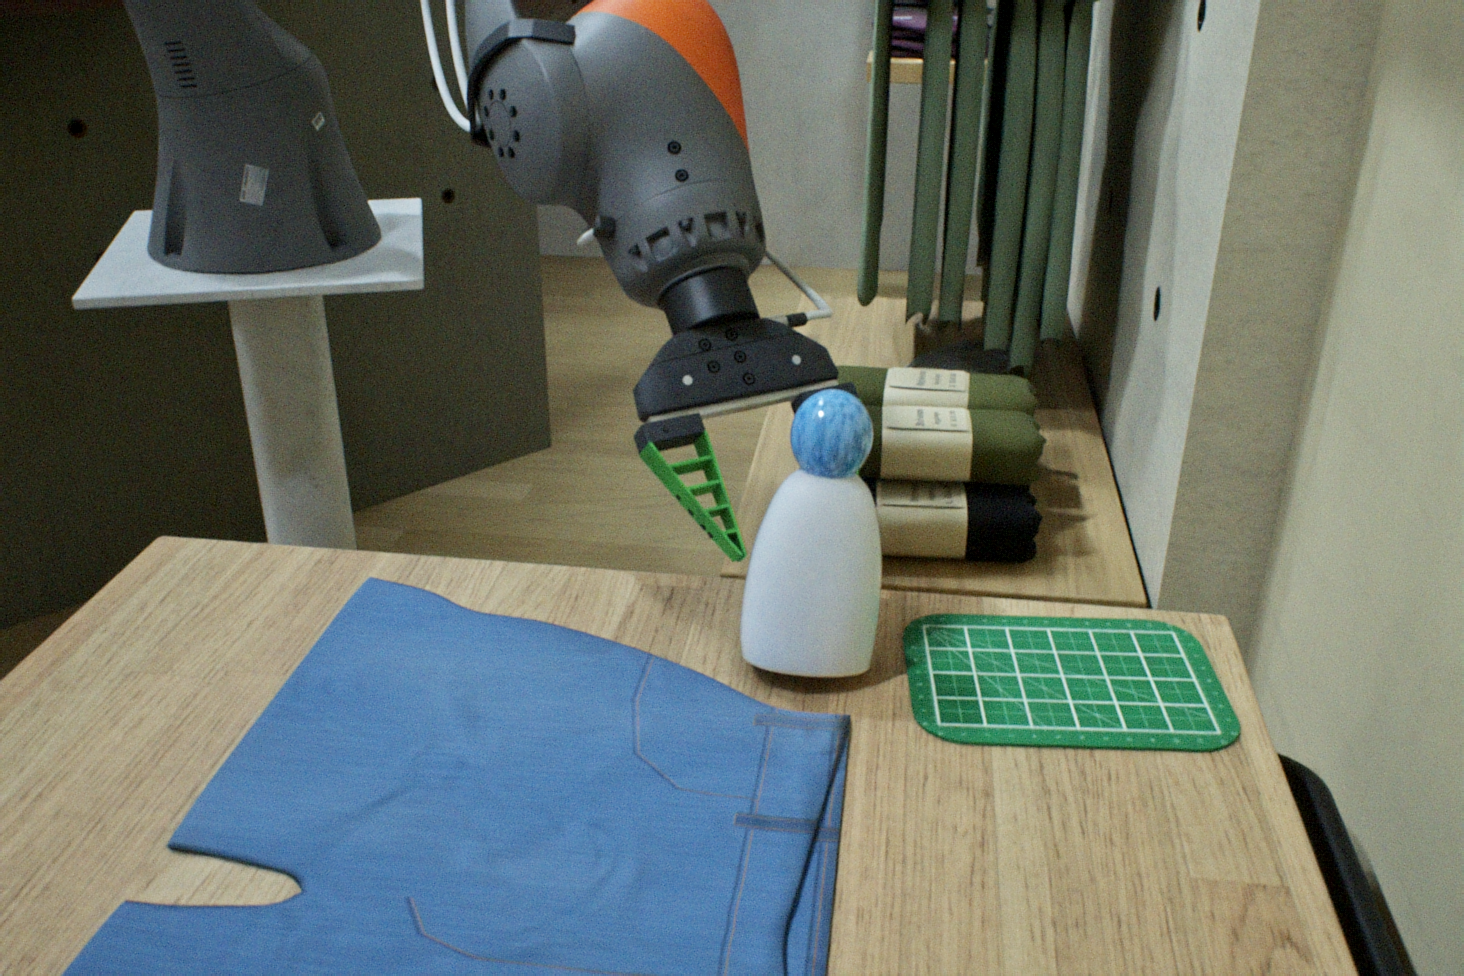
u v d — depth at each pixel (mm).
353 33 2542
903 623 835
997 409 1245
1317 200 961
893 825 666
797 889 622
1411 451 800
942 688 769
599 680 769
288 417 1502
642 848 643
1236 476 1062
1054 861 644
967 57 1324
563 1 904
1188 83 1136
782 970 572
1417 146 823
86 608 846
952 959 588
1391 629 813
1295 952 592
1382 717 818
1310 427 999
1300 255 980
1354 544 888
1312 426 995
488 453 3092
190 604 851
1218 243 986
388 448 2904
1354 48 914
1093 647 808
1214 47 1044
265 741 714
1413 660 776
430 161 2741
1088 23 1295
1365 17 905
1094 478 1327
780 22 4207
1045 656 799
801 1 4171
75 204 2310
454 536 2805
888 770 705
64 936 597
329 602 854
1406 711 781
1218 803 683
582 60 794
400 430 2910
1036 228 1350
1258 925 607
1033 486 1311
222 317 2555
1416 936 746
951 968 583
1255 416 1038
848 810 676
